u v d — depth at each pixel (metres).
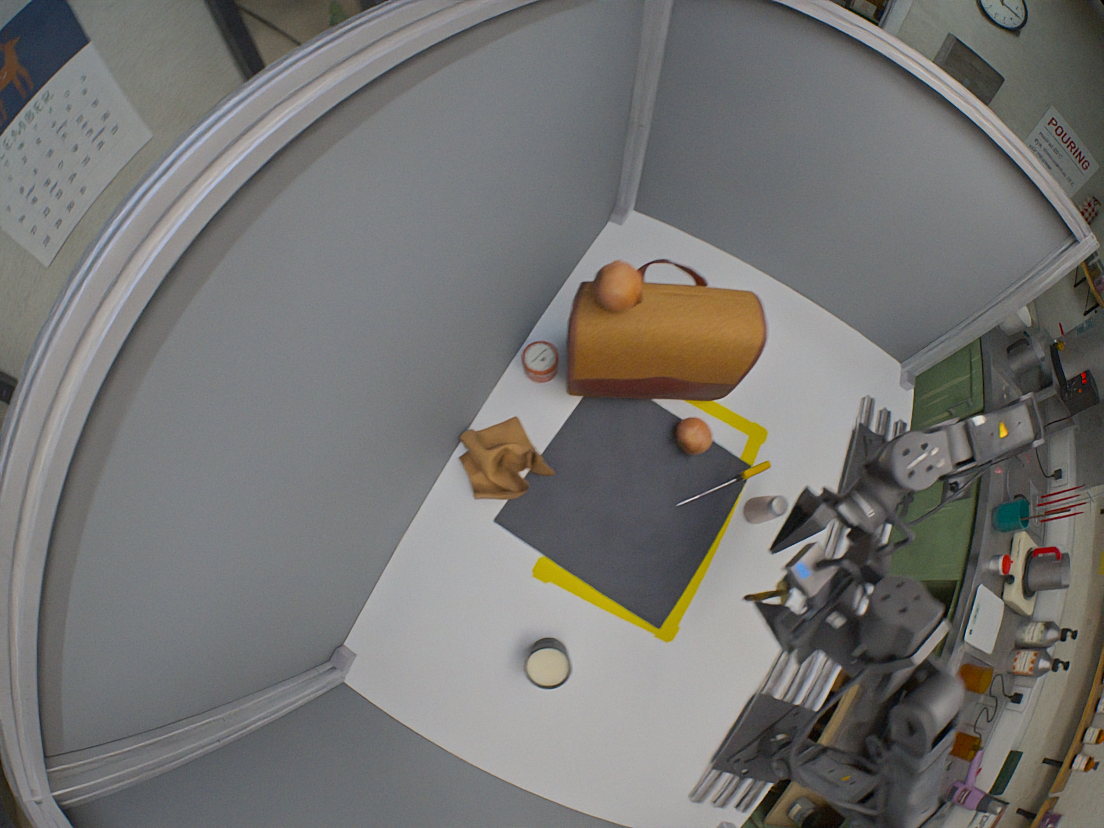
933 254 0.529
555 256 0.755
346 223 0.271
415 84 0.234
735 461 0.770
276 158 0.178
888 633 0.226
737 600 0.689
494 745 0.613
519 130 0.401
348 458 0.447
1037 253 0.308
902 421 0.756
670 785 0.572
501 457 0.761
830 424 0.790
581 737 0.617
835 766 0.348
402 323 0.423
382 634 0.681
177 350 0.182
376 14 0.147
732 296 0.585
